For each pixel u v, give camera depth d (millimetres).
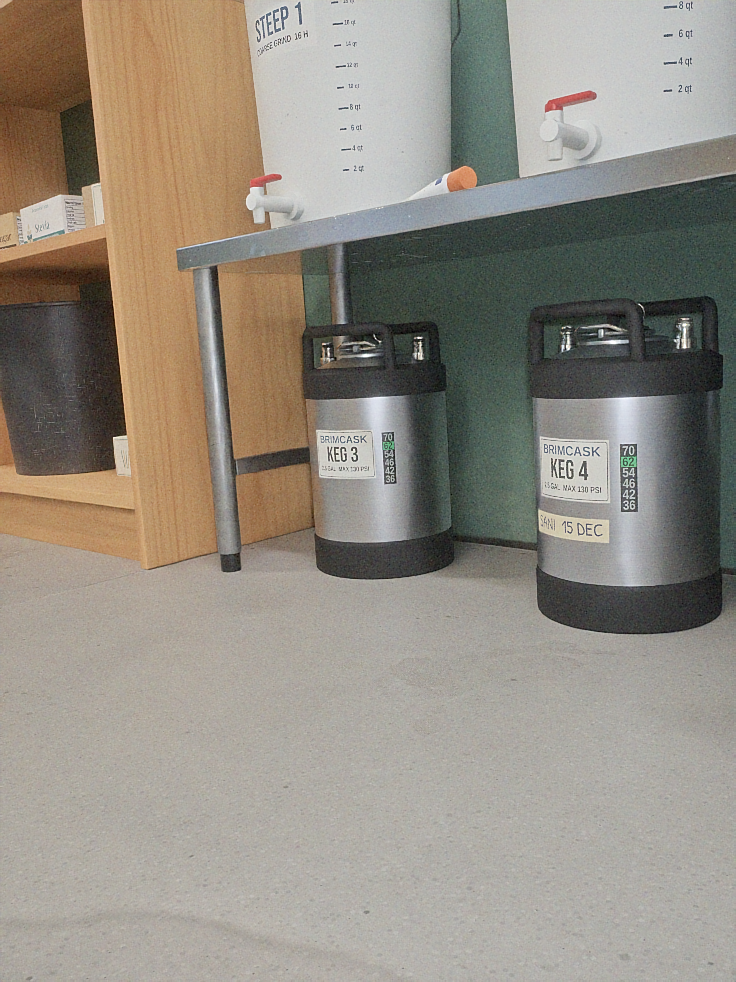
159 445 1460
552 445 1024
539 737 758
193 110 1467
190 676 956
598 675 888
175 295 1464
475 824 628
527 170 996
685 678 867
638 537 983
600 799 651
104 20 1340
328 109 1158
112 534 1571
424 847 603
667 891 540
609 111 898
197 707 870
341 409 1279
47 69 1804
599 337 1071
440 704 841
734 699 811
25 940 531
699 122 888
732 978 464
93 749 789
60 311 1735
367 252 1239
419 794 675
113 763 759
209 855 609
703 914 516
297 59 1159
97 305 1773
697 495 989
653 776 680
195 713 855
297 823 644
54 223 1691
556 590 1049
